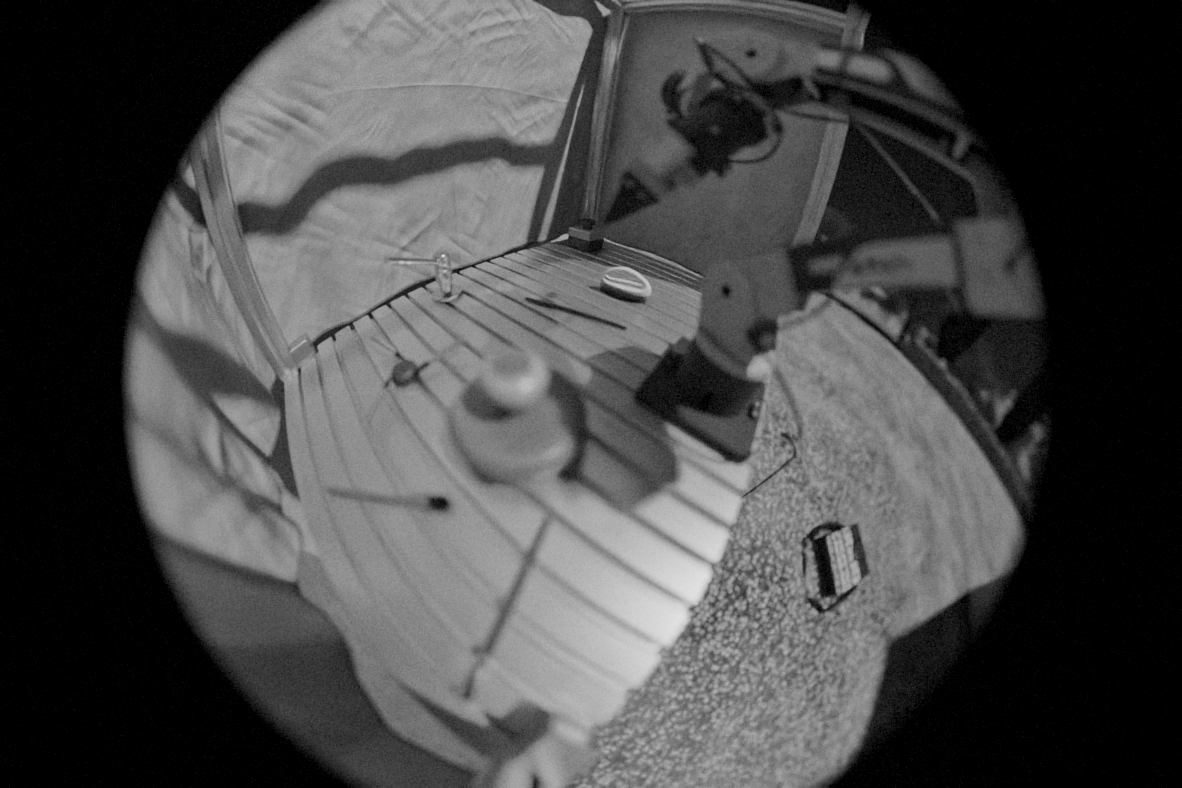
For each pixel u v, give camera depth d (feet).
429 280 1.797
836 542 2.207
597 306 1.383
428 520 0.584
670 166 0.431
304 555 1.264
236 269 0.310
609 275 1.703
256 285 0.434
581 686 0.316
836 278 0.377
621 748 0.782
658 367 1.000
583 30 0.724
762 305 0.596
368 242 0.970
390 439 0.690
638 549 0.579
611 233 2.317
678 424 0.862
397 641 0.301
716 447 0.804
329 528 0.435
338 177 0.596
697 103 0.458
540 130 1.355
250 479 0.286
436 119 0.799
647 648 0.415
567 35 0.731
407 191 1.000
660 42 0.793
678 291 1.701
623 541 0.592
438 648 0.325
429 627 0.358
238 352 0.371
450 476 0.674
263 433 0.462
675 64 0.925
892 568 1.701
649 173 0.544
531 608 0.450
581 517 0.629
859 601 1.549
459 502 0.607
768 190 1.280
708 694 1.214
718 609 1.994
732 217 1.570
